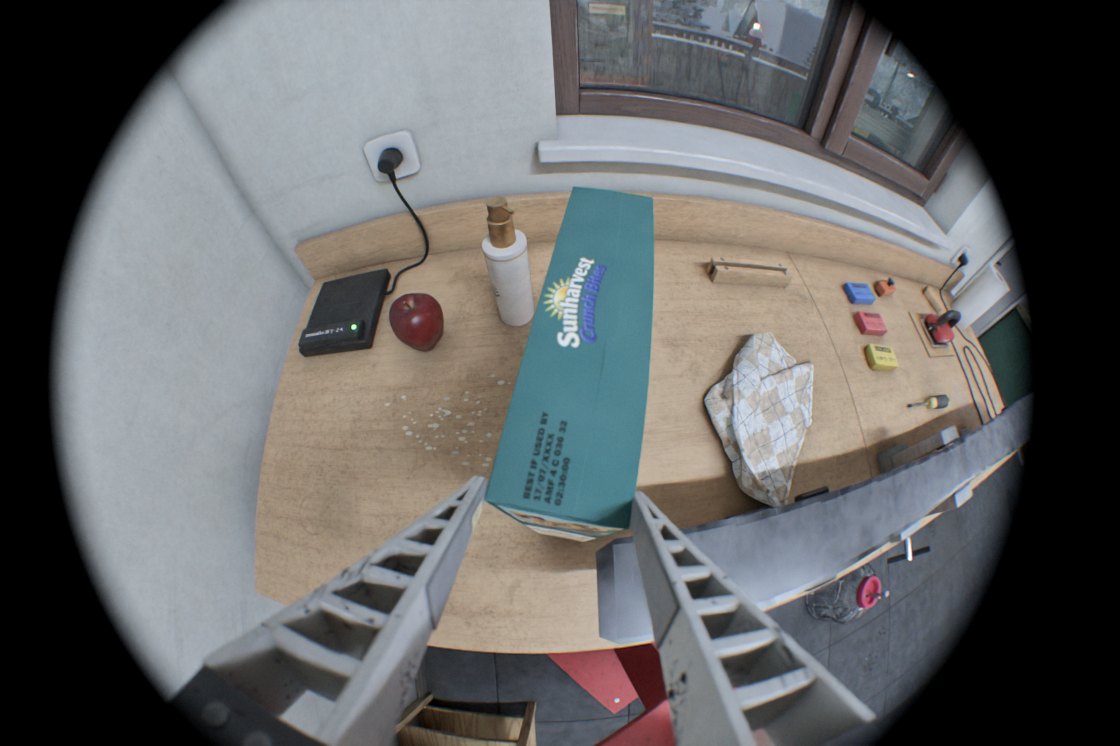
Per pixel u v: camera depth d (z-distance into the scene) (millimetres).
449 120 394
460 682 931
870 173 447
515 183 514
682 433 436
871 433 397
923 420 384
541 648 324
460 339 522
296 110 303
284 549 378
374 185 478
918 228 399
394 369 507
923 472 214
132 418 205
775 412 408
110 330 167
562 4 289
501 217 363
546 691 909
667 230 578
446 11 229
